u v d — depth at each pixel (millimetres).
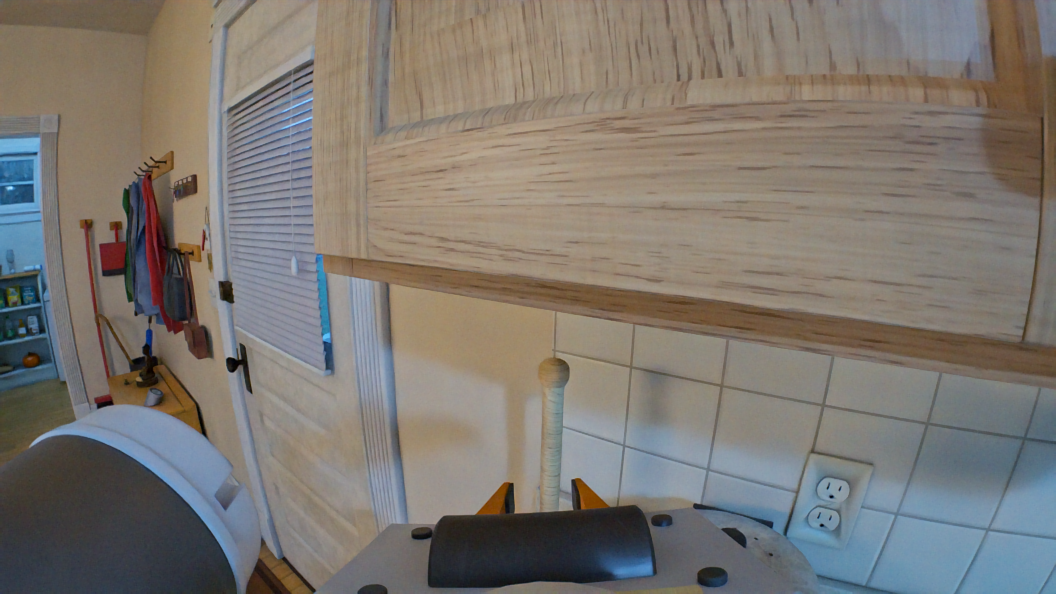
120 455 63
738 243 111
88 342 2106
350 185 209
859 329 111
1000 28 65
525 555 81
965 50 73
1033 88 61
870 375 349
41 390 2504
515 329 595
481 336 634
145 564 51
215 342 1485
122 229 2243
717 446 447
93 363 2137
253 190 1007
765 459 418
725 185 111
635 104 122
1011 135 67
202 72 1294
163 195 1833
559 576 78
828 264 99
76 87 1810
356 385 827
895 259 89
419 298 703
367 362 789
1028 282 69
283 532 1408
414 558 93
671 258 123
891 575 341
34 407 2222
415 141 177
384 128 197
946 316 83
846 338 113
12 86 1457
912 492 329
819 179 97
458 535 85
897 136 84
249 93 952
